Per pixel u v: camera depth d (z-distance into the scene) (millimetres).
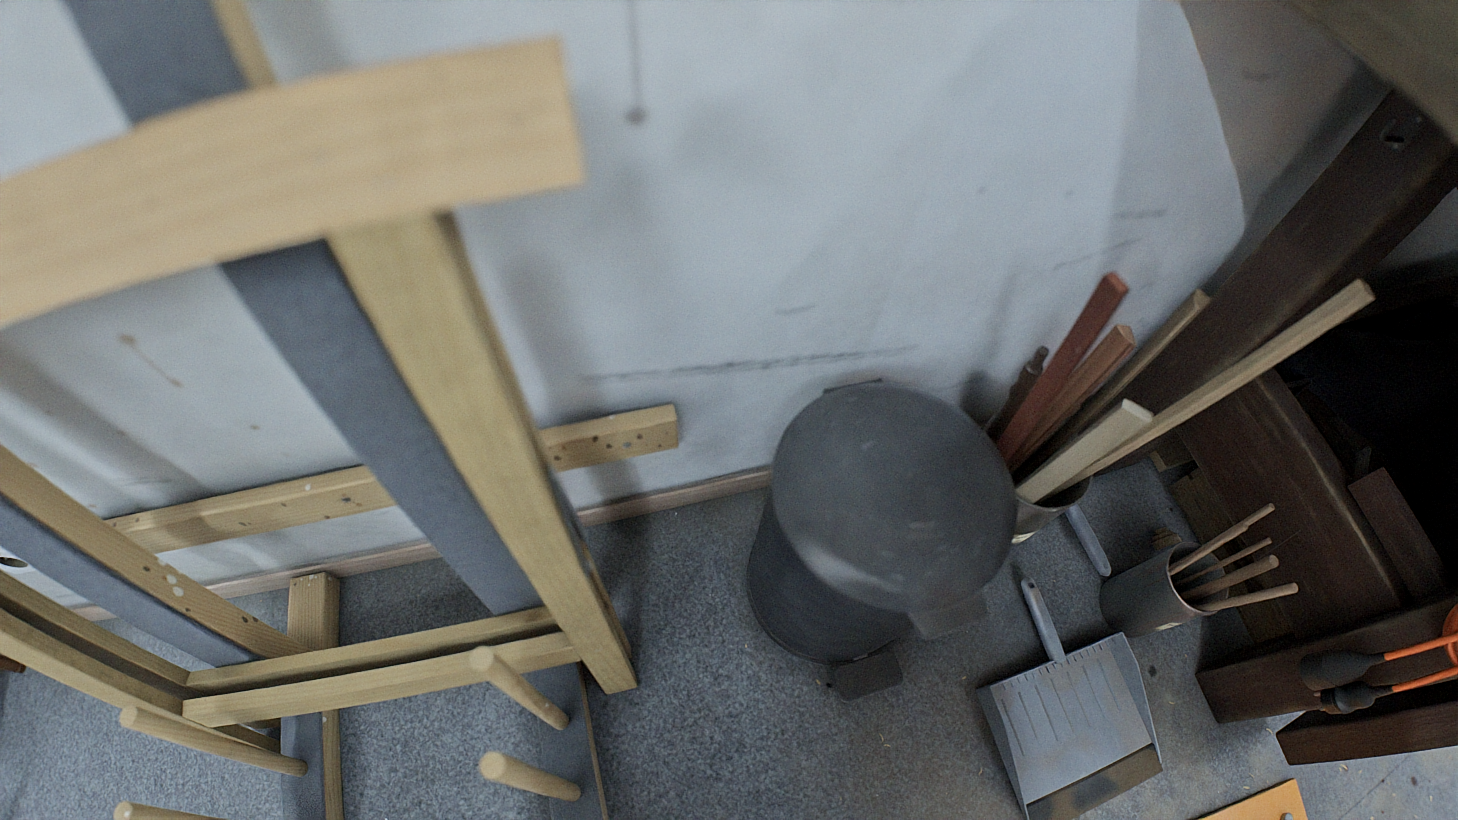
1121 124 463
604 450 647
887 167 451
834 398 590
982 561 503
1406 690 518
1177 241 649
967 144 449
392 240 230
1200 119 475
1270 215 649
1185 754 729
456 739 720
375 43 276
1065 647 817
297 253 265
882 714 764
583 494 815
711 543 886
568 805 645
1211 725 750
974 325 698
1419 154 394
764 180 434
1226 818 667
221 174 186
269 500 554
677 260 482
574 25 302
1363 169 453
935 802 704
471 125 205
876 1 330
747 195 442
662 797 699
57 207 168
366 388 343
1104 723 754
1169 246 655
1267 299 600
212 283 364
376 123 193
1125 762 721
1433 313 671
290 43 259
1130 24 374
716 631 817
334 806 640
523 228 413
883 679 749
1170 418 580
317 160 196
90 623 437
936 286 608
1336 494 579
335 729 700
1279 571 668
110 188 173
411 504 442
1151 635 826
